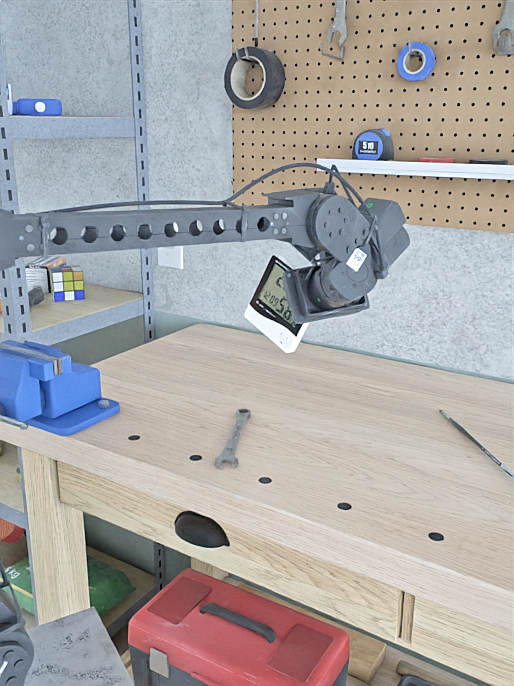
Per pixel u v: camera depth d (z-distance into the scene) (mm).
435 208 1288
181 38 1521
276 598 1643
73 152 1786
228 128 1515
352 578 908
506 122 1185
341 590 923
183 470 971
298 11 1336
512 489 928
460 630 839
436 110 1243
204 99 1529
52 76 1757
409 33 1235
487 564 773
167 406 1185
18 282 1379
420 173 1188
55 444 1091
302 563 949
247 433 1085
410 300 1387
